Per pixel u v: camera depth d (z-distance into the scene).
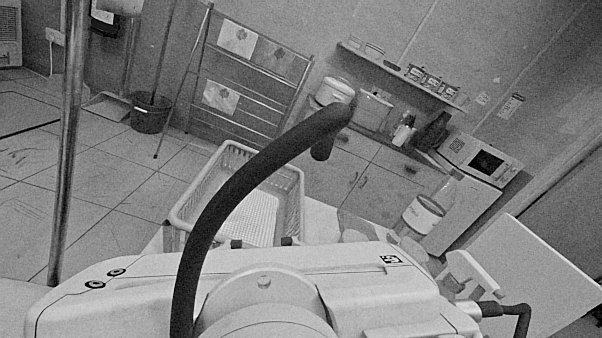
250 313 0.080
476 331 0.114
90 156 1.459
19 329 0.223
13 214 1.032
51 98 1.757
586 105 1.731
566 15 1.793
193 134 2.176
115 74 1.958
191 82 1.985
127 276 0.130
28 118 1.496
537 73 1.961
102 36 1.685
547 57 1.911
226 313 0.108
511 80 1.983
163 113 1.863
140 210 1.297
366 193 1.922
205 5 1.754
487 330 0.527
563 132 1.783
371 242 0.183
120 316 0.093
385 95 1.999
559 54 1.903
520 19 1.800
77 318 0.091
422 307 0.116
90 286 0.116
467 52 1.891
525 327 0.131
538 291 0.477
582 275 0.435
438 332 0.111
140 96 1.908
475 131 2.170
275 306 0.083
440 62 1.922
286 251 0.164
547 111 1.939
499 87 2.006
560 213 1.854
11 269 0.885
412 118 2.086
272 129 2.161
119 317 0.093
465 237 2.129
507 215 0.578
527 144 1.970
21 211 1.054
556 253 0.476
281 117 2.114
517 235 0.544
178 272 0.075
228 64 1.927
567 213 1.850
